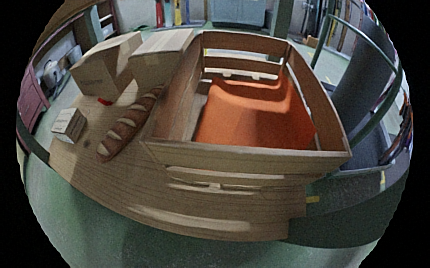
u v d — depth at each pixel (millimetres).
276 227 237
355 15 740
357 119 318
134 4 1342
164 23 1640
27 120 382
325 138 216
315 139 252
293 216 247
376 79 183
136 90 473
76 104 457
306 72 286
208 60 470
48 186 363
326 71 978
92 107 436
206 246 357
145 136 164
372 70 183
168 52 371
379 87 188
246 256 331
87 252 242
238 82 472
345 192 415
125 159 323
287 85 409
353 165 345
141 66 404
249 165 180
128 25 1661
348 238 71
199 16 1611
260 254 331
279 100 426
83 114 417
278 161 164
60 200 350
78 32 1039
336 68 1067
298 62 323
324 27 313
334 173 331
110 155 302
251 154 154
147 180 297
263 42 385
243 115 390
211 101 384
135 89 477
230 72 522
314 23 1085
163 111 210
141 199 270
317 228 143
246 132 359
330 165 169
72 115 324
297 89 342
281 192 281
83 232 302
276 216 251
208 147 157
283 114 393
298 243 173
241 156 160
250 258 325
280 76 453
